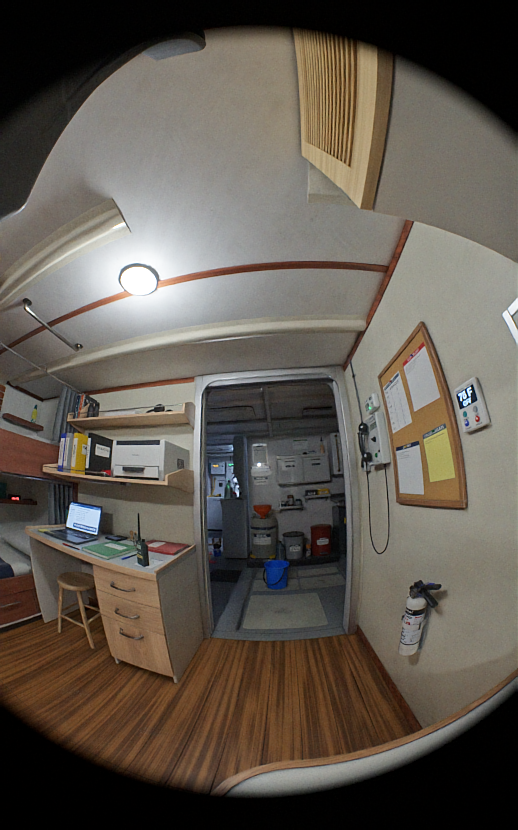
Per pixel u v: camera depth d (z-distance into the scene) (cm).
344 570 216.6
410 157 11.0
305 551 293.1
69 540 94.2
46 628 63.0
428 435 62.2
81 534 112.3
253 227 61.0
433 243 42.0
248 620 132.7
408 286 63.1
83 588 87.5
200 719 33.7
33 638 46.8
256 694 53.3
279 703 45.7
